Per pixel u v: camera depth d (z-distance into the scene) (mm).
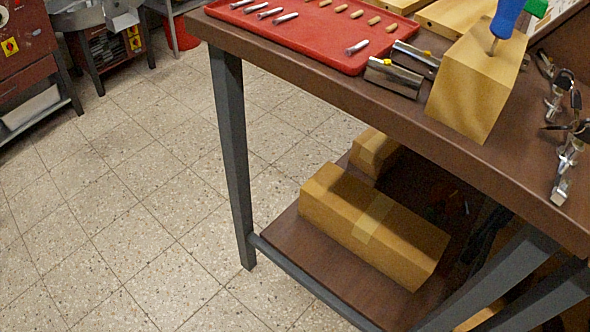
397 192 1018
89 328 908
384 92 348
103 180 1329
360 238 809
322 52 392
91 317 934
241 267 1105
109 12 1402
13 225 1133
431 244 754
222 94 571
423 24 477
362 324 759
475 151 293
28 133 1517
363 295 791
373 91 348
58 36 1756
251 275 1087
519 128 322
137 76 1869
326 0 499
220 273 1085
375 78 347
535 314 353
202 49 2091
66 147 1454
